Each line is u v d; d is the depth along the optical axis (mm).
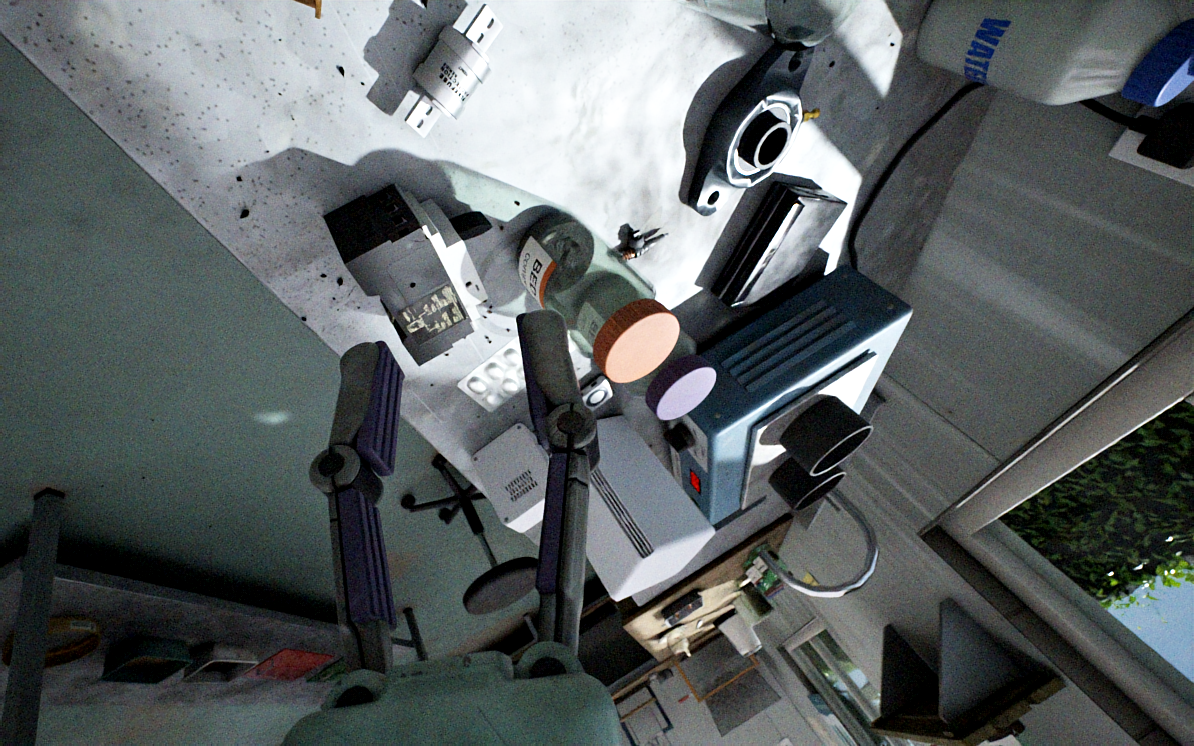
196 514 1627
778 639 3007
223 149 245
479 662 82
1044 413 659
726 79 349
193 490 1550
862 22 367
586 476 109
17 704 1000
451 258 286
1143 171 445
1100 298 529
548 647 86
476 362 434
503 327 419
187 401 1325
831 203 455
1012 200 552
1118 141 436
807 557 1766
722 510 738
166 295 1117
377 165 283
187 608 1599
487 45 251
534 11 265
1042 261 559
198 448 1447
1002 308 630
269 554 1954
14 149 845
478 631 3831
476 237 346
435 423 466
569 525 99
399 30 244
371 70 250
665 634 2088
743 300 503
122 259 1029
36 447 1225
